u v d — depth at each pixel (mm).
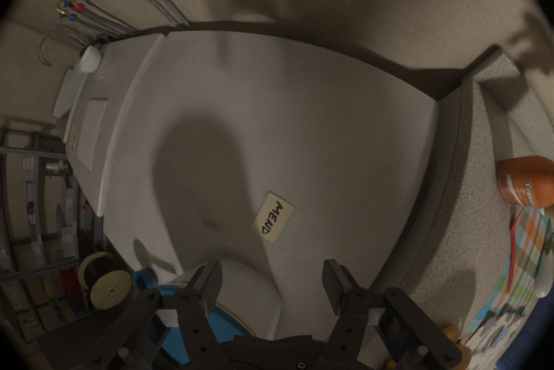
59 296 847
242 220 251
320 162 231
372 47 246
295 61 241
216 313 128
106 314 1675
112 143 347
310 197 232
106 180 361
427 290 145
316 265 227
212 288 92
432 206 191
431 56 177
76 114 446
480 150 132
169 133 287
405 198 203
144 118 306
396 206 206
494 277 105
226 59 267
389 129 211
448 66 166
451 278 136
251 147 251
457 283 131
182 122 281
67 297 920
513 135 105
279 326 234
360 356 156
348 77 224
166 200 283
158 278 290
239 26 339
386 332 57
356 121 221
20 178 462
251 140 252
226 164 259
